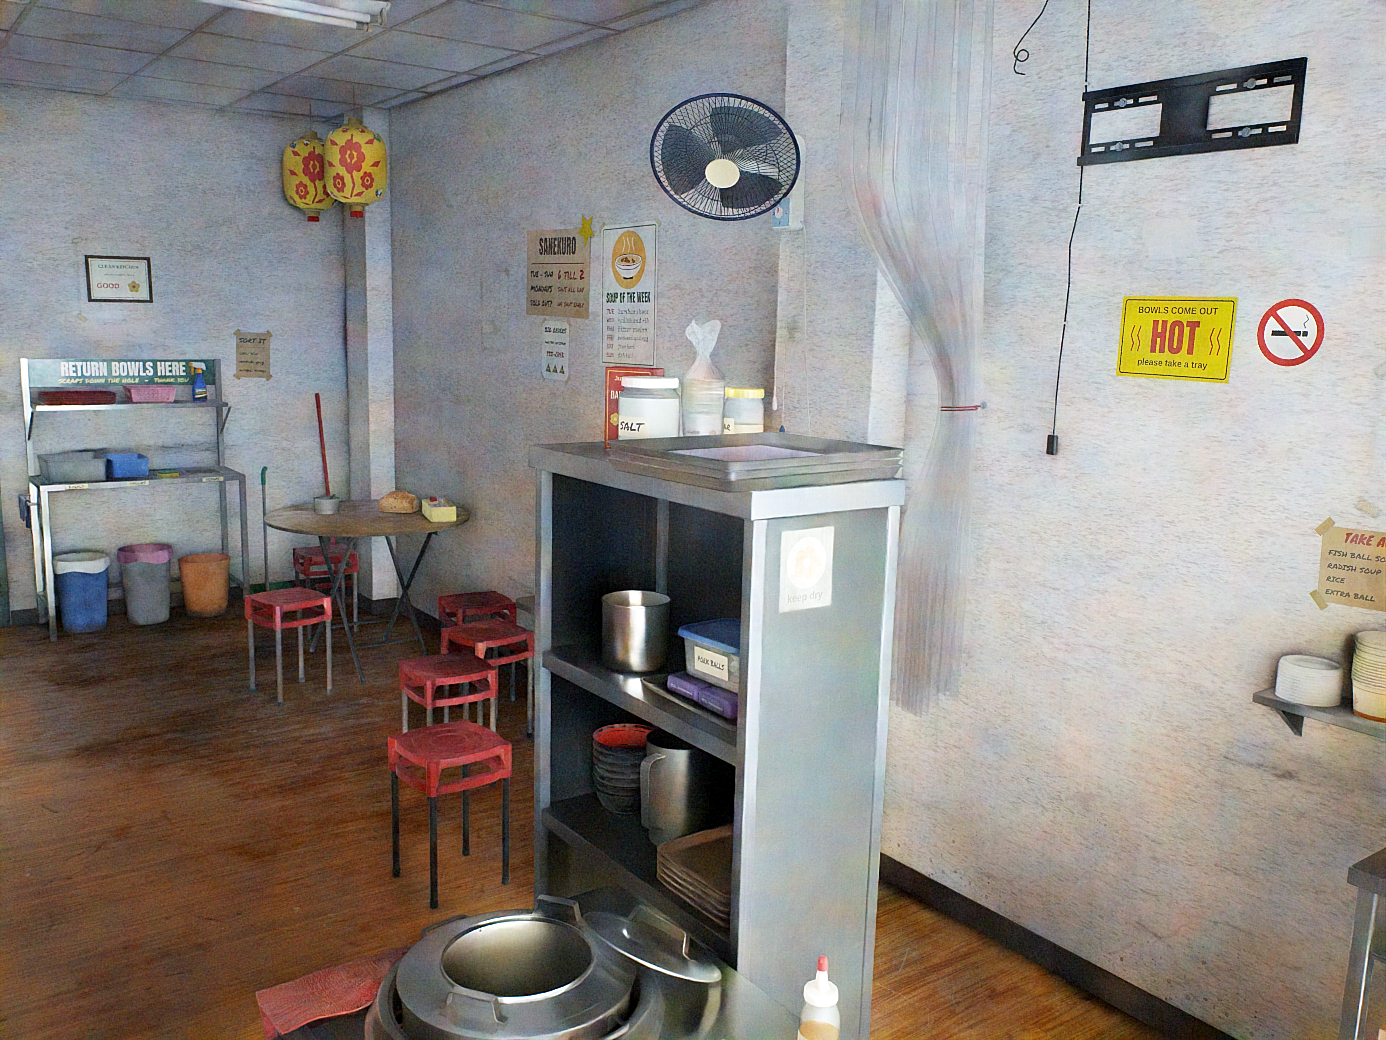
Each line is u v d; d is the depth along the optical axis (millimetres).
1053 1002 3132
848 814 2012
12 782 4380
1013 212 3188
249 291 6975
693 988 1773
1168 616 2908
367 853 3884
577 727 2473
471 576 6159
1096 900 3148
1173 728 2922
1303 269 2577
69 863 3759
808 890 1982
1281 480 2653
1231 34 2664
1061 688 3185
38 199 6263
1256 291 2665
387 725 5089
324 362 7305
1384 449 2471
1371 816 2552
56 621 6605
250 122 6832
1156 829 2983
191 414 6889
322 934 3373
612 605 2221
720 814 2424
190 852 3857
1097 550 3059
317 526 5519
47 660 5882
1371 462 2494
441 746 3582
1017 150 3162
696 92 4278
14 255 6238
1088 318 3025
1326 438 2566
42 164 6249
